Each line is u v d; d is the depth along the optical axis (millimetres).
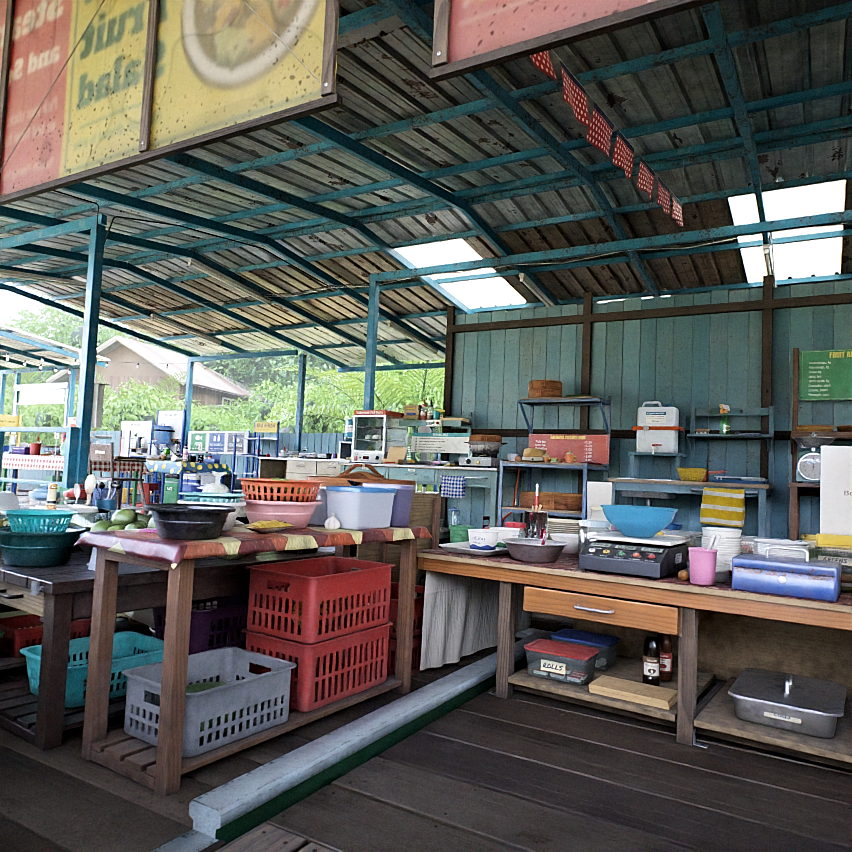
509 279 7146
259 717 1756
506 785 1622
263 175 4992
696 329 5456
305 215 6061
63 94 2083
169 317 9869
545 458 5303
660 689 2102
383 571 2212
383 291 7870
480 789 1597
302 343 10395
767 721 1885
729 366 5312
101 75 1985
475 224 5724
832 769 1804
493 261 6310
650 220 5645
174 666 1506
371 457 6283
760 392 5188
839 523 2003
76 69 2057
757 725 1890
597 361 5845
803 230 5525
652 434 5251
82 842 1300
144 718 1674
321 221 6122
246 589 2229
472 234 6106
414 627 2471
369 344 6936
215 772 1621
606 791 1614
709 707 2025
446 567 2388
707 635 2420
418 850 1328
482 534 2495
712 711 1990
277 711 1807
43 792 1487
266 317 9314
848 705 2103
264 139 4319
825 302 4974
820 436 4620
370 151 4356
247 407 25861
